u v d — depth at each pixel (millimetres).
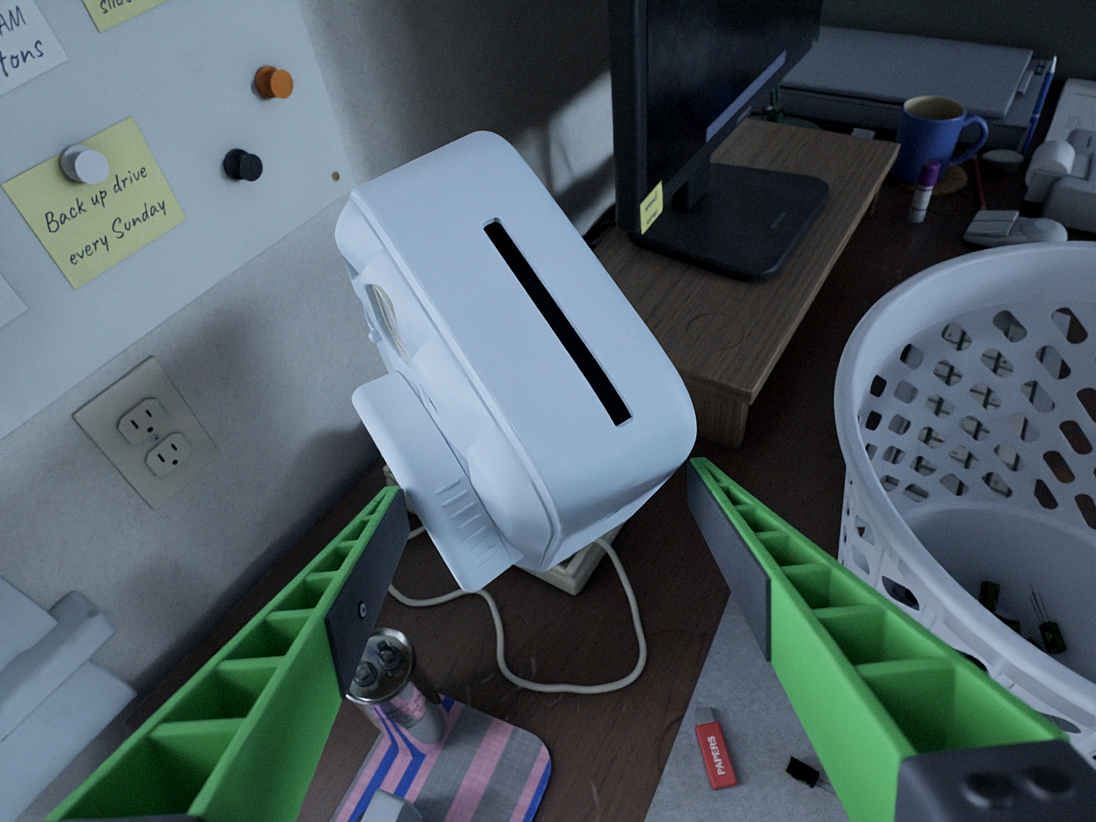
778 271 717
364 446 753
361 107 593
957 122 893
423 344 161
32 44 377
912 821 71
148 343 507
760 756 495
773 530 136
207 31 456
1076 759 69
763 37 670
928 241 884
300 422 662
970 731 85
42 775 533
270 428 633
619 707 534
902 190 969
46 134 400
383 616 610
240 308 563
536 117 804
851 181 824
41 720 517
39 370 443
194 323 533
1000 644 234
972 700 84
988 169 983
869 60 1134
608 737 520
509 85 744
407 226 161
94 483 508
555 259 161
